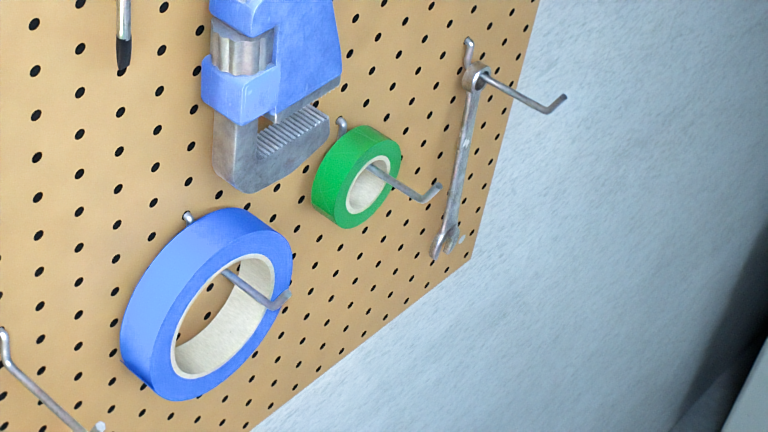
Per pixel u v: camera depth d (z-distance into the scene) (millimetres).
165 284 721
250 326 795
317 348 975
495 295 1280
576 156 1246
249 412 945
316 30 664
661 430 2273
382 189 843
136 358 736
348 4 759
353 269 950
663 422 2249
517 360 1443
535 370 1515
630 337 1767
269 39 641
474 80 892
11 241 643
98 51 618
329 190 807
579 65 1134
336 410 1131
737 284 2109
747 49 1479
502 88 886
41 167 631
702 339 2130
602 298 1567
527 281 1330
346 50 784
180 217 744
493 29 917
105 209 687
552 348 1520
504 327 1351
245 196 785
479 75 893
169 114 685
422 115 904
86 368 753
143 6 625
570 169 1253
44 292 685
